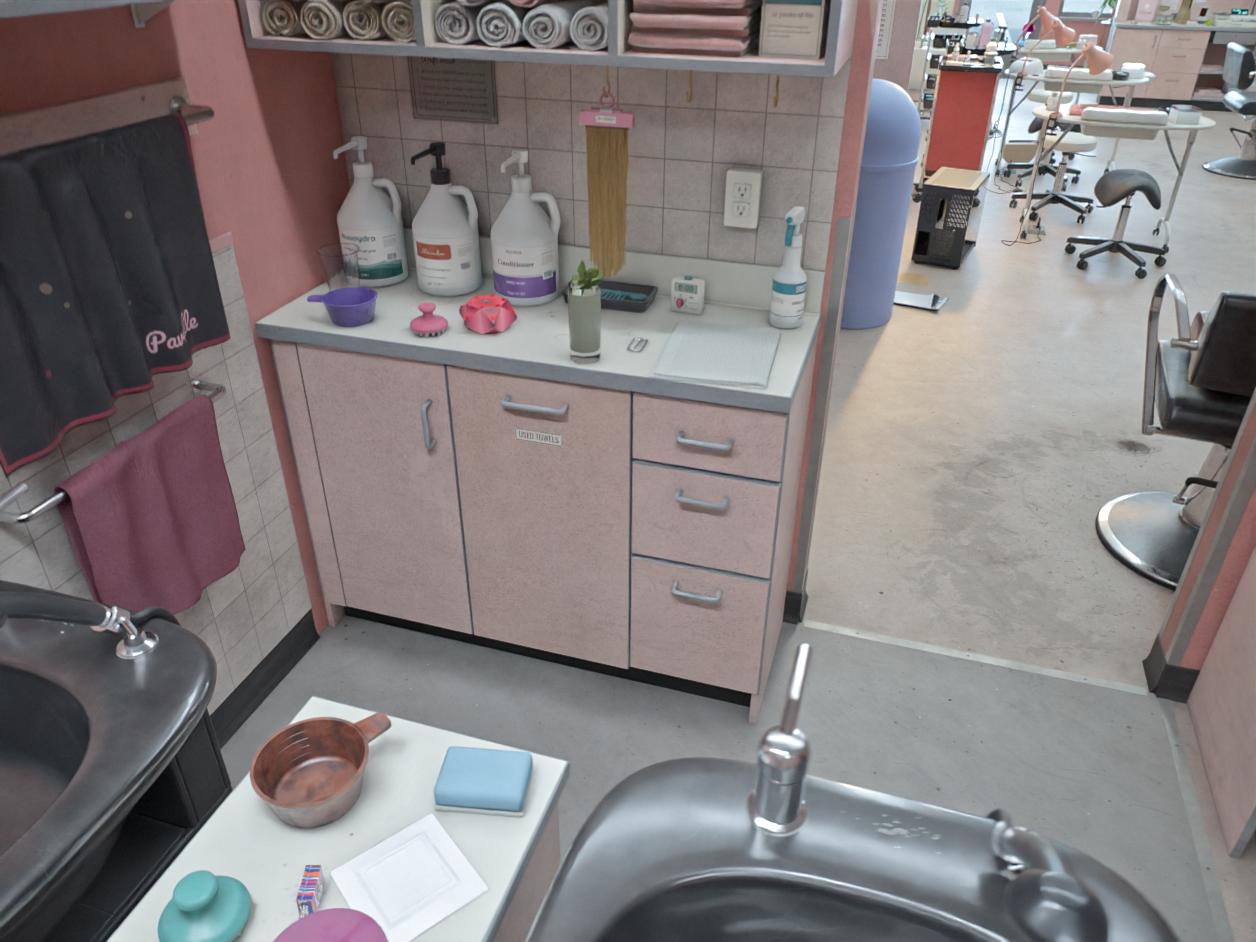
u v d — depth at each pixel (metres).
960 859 0.858
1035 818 2.009
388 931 0.864
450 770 0.994
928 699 2.311
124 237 1.548
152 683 1.049
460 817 0.979
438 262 2.138
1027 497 3.115
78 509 1.562
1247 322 2.241
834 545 2.873
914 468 3.274
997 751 2.169
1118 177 4.994
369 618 2.553
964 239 4.995
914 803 0.915
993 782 2.091
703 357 1.873
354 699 2.302
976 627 2.546
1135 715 2.268
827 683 2.358
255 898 0.898
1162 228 5.790
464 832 0.963
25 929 0.870
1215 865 1.912
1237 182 6.794
